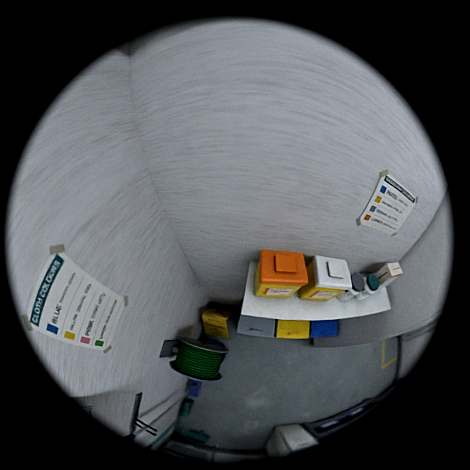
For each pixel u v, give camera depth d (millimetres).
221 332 1123
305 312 422
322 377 720
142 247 401
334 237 396
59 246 113
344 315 373
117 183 253
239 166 308
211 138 262
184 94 171
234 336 1275
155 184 398
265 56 73
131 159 272
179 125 239
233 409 605
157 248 488
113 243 276
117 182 252
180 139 271
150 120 223
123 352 254
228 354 1125
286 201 353
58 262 109
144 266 418
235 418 500
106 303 240
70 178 114
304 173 276
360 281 352
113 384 136
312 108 148
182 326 766
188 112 211
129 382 211
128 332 306
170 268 601
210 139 264
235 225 473
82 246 178
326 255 477
